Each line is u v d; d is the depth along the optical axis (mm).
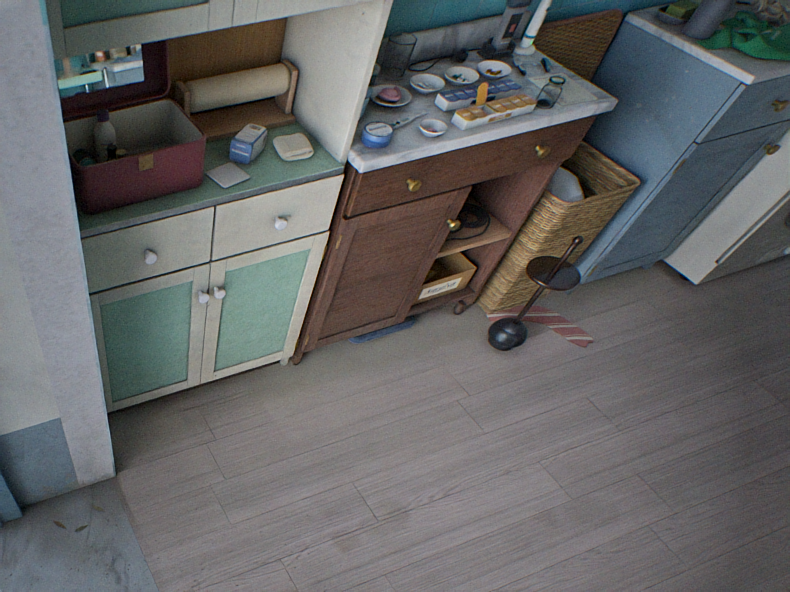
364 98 1429
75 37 983
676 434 1957
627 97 1887
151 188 1338
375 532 1776
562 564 1715
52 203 996
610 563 1715
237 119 1521
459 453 1925
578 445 1937
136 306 1580
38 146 906
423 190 1566
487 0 1614
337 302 1862
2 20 753
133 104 1476
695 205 2070
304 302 1828
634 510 1807
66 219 1032
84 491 1861
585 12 1764
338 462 1911
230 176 1403
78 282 1161
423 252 1808
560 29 1730
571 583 1684
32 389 1381
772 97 1698
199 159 1326
